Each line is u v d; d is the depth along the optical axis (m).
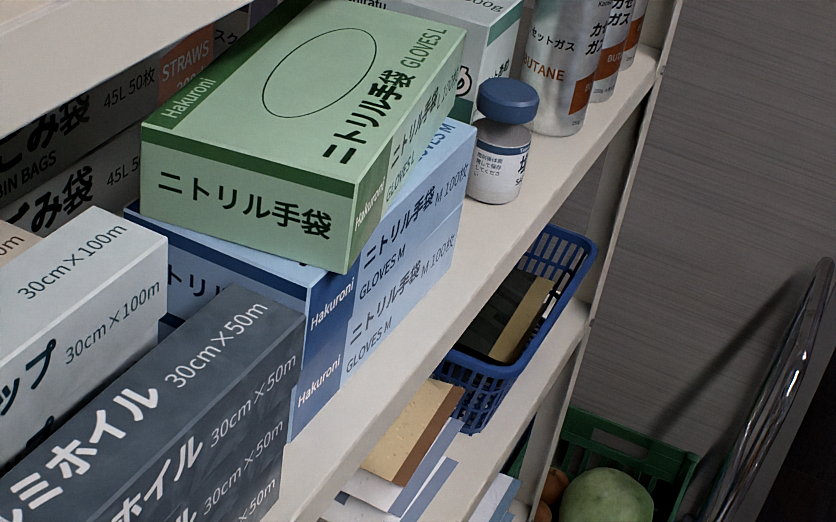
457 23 0.947
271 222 0.612
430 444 1.064
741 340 1.975
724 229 1.889
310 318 0.623
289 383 0.574
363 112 0.647
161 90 0.954
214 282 0.636
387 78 0.688
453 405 1.110
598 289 1.422
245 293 0.568
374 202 0.636
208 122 0.613
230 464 0.547
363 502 1.088
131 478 0.456
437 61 0.719
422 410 1.090
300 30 0.729
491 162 0.909
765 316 1.932
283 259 0.623
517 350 1.282
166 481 0.484
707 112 1.805
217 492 0.545
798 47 1.689
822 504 2.528
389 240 0.698
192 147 0.601
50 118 0.732
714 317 1.977
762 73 1.734
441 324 0.794
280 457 0.616
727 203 1.865
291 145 0.605
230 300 0.562
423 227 0.752
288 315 0.559
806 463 2.638
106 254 0.553
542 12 0.996
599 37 1.004
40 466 0.453
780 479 2.580
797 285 1.878
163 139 0.604
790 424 2.004
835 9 1.636
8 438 0.502
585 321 1.441
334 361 0.694
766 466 2.069
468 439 1.231
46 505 0.437
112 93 0.790
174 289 0.653
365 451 0.713
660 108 1.837
